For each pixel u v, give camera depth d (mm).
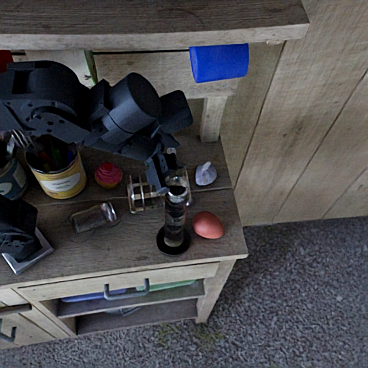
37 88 424
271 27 477
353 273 1735
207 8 487
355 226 1858
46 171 857
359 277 1728
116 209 894
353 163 1407
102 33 452
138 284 933
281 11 491
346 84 1032
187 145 1004
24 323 1140
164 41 470
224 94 835
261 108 1070
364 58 963
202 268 896
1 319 1053
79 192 901
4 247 721
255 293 1659
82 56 597
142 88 462
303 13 491
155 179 556
